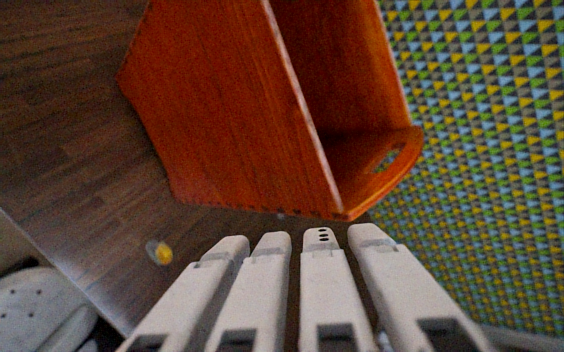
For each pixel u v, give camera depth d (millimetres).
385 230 1107
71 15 441
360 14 456
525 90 656
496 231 876
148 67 387
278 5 481
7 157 361
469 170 818
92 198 423
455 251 993
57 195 393
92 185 426
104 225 429
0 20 377
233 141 328
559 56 597
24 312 642
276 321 64
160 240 488
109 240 431
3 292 626
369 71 481
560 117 650
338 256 87
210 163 383
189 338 63
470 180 833
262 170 314
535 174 738
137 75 418
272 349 56
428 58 720
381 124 504
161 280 478
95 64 455
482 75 682
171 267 495
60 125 408
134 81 432
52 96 406
